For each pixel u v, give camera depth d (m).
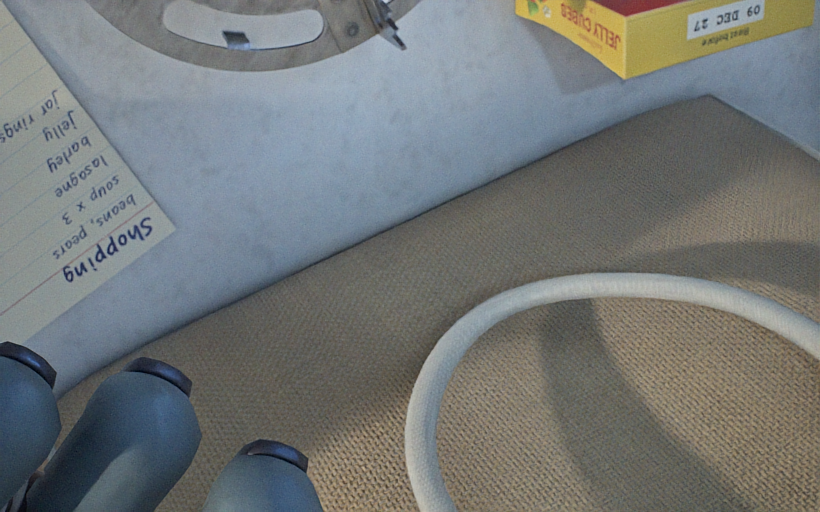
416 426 0.331
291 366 0.397
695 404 0.350
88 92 0.382
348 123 0.439
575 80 0.482
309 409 0.378
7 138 0.375
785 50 0.534
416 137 0.458
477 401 0.365
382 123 0.446
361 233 0.468
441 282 0.417
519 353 0.381
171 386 0.124
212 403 0.392
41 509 0.125
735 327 0.367
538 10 0.434
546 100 0.479
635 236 0.419
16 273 0.400
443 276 0.420
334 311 0.415
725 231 0.410
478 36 0.447
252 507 0.117
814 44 0.542
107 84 0.384
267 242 0.448
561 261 0.416
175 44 0.326
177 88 0.398
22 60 0.364
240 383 0.396
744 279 0.384
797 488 0.317
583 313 0.392
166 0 0.318
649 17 0.384
